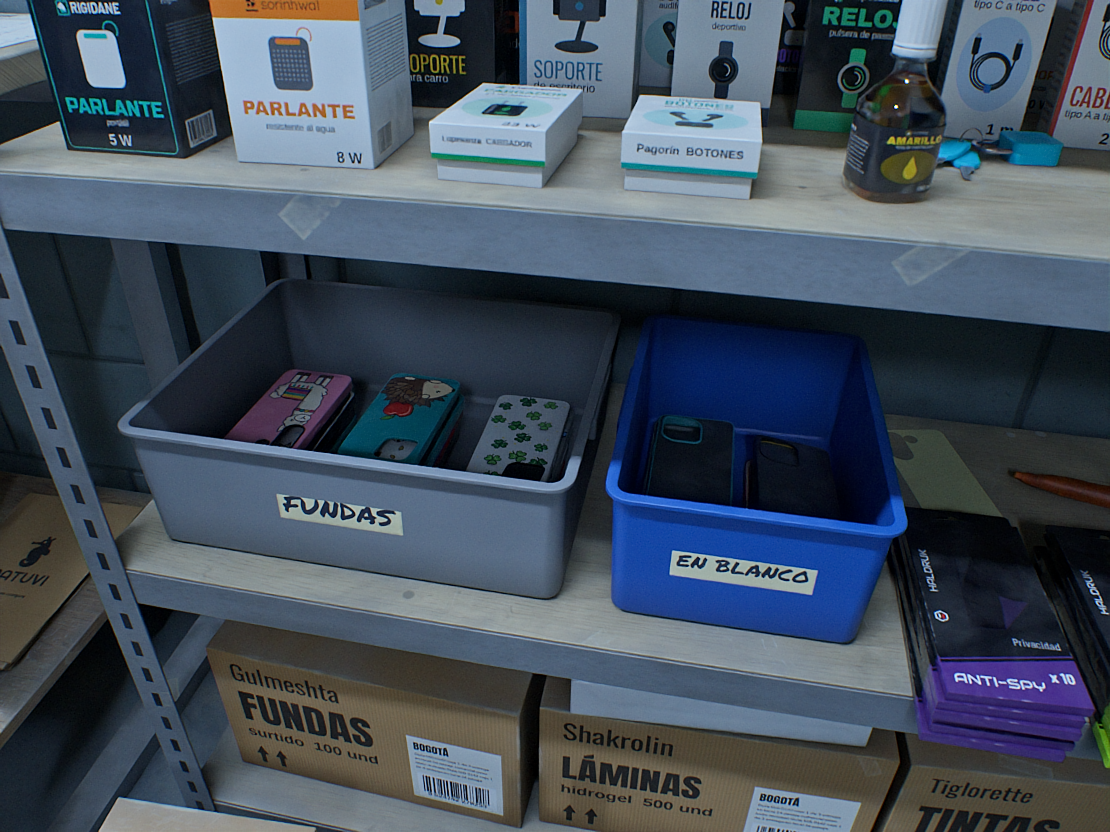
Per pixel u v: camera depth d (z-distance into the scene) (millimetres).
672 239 477
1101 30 566
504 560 695
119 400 1205
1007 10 571
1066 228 470
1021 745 589
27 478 1229
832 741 779
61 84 548
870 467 706
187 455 700
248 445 677
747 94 626
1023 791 761
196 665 1185
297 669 851
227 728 1018
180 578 734
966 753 773
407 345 952
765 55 608
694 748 806
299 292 944
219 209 523
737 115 524
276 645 874
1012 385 925
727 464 782
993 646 611
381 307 933
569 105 542
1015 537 711
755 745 788
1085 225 475
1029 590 659
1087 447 911
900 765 793
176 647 1248
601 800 880
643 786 854
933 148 480
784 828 852
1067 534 726
